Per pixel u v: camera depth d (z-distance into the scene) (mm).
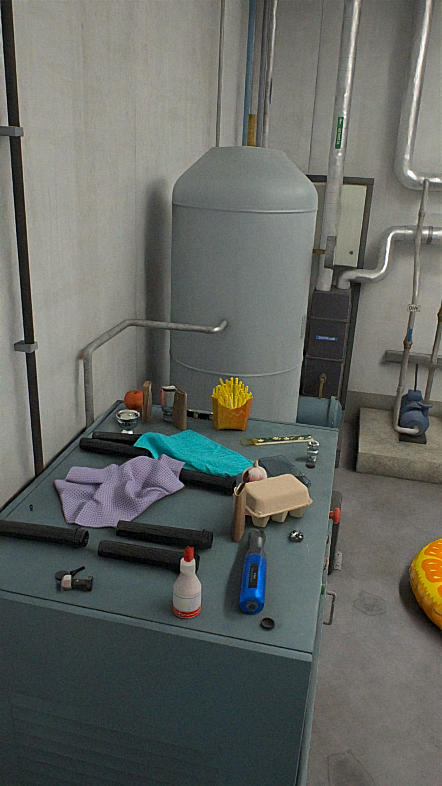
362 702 2067
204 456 1550
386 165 3612
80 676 1068
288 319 2057
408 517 3158
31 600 1039
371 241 3785
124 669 1037
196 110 2546
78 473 1406
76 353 1697
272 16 2177
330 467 1532
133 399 1775
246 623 1012
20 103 1271
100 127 1664
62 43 1407
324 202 3472
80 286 1669
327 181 3407
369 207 3633
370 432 3782
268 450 1604
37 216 1399
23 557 1146
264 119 2308
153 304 2310
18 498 1335
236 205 1863
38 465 1472
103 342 1757
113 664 1038
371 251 3806
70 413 1707
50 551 1167
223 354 2045
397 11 3320
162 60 2071
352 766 1844
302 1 3404
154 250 2242
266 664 962
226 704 1013
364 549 2884
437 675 2189
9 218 1288
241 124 3457
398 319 3918
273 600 1067
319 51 3476
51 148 1421
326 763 1851
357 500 3294
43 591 1062
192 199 1920
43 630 1047
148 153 2054
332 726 1974
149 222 2151
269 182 1870
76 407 1742
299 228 1955
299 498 1286
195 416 1769
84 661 1052
